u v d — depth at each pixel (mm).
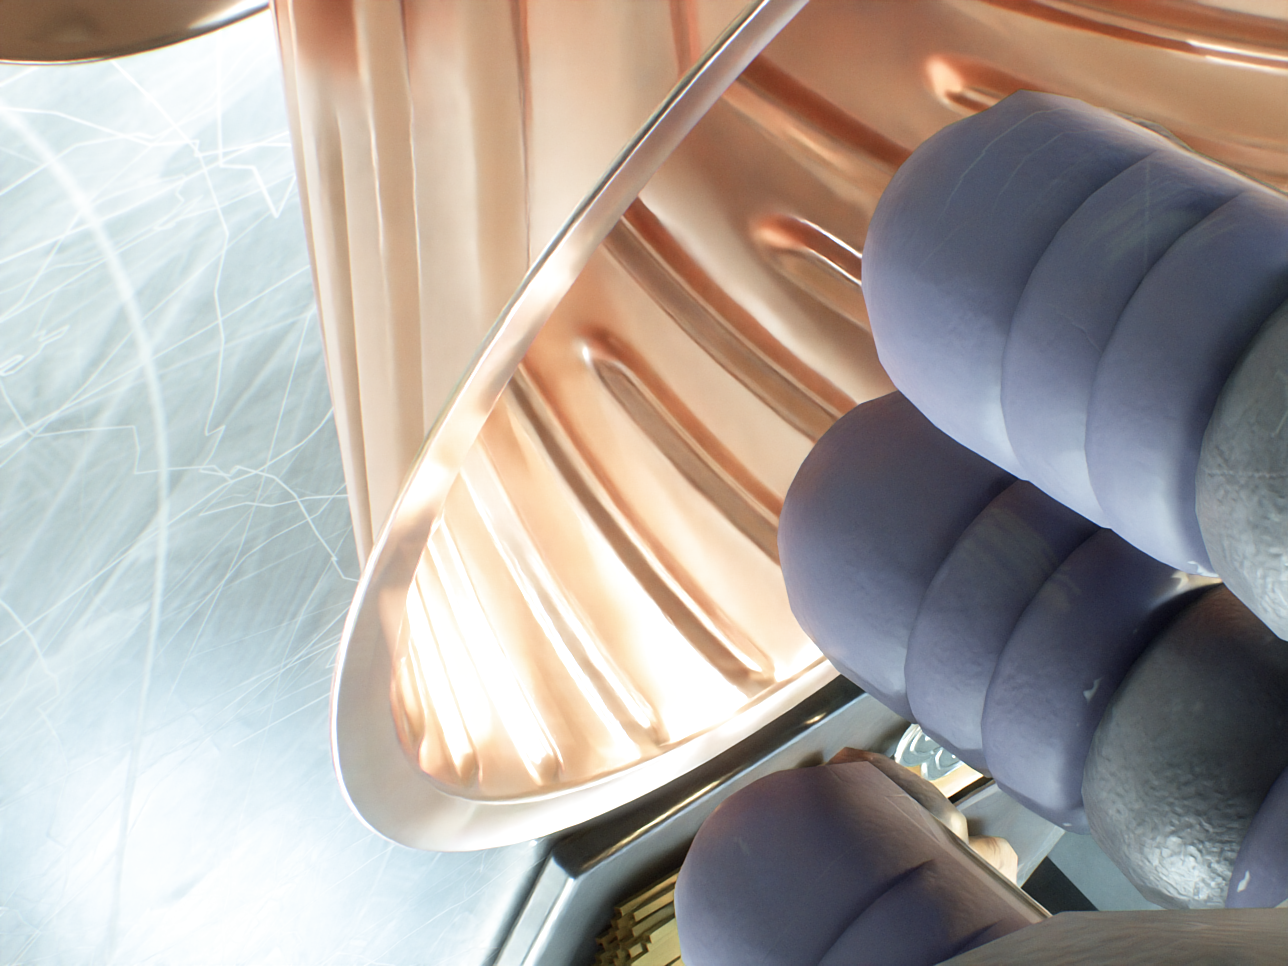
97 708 318
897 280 98
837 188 208
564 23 124
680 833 554
